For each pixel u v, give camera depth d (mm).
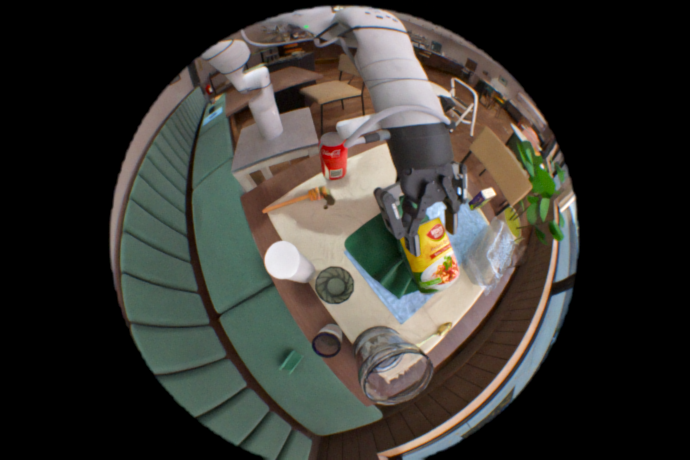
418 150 138
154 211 379
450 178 181
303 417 434
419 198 182
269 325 590
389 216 184
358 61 99
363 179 438
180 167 690
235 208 742
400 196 396
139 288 177
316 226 399
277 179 443
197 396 142
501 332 689
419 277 248
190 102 750
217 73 1773
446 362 887
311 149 569
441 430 250
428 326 330
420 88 99
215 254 672
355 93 1105
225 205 749
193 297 505
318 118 1589
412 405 652
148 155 275
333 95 1060
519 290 849
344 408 467
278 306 615
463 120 1413
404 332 329
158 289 293
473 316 330
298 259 239
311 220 404
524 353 321
